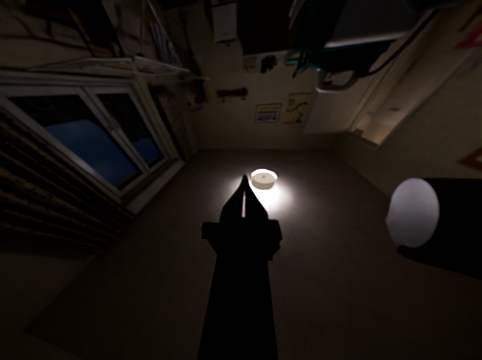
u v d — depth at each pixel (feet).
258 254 0.362
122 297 3.121
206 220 4.842
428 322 2.495
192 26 5.896
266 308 0.280
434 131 4.057
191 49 6.497
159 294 3.122
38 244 2.861
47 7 2.552
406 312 2.620
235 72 6.874
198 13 5.576
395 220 0.309
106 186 4.261
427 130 4.222
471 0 5.474
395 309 2.664
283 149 9.854
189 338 2.528
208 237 0.364
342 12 1.142
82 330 2.712
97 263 3.816
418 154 4.394
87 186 3.247
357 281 3.076
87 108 3.665
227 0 4.633
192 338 2.525
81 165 3.582
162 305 2.954
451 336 2.345
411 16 1.091
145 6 4.902
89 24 2.666
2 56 2.272
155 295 3.111
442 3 0.701
